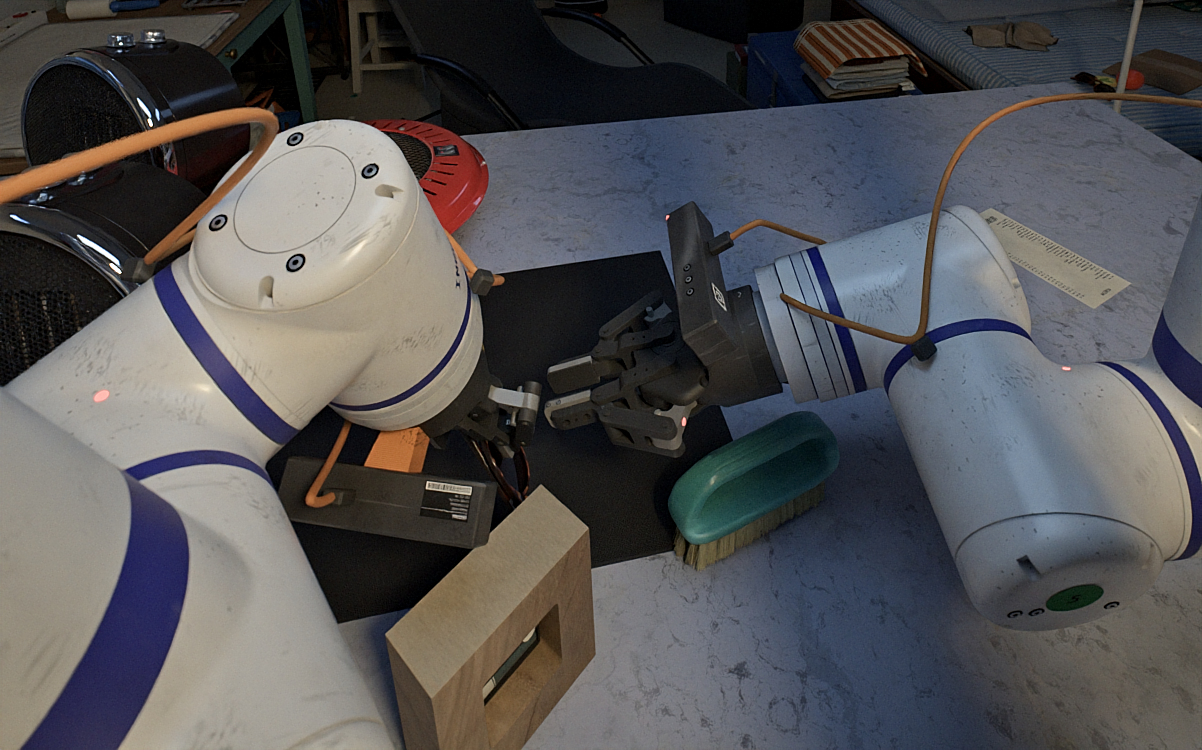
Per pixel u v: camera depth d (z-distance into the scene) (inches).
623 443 20.48
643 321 24.01
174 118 34.91
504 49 107.21
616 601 21.42
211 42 68.69
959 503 15.82
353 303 12.79
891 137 46.32
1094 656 19.83
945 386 17.27
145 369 11.81
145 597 7.52
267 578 9.34
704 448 25.98
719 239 21.23
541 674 18.72
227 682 7.94
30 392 11.69
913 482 24.64
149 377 11.76
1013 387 16.73
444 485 16.40
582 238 37.49
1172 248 35.57
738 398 20.54
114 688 7.03
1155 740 18.14
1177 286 16.42
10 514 6.57
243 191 13.60
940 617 20.81
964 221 20.39
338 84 133.74
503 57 106.11
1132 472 15.49
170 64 36.68
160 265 23.93
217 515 9.92
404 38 141.35
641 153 45.27
